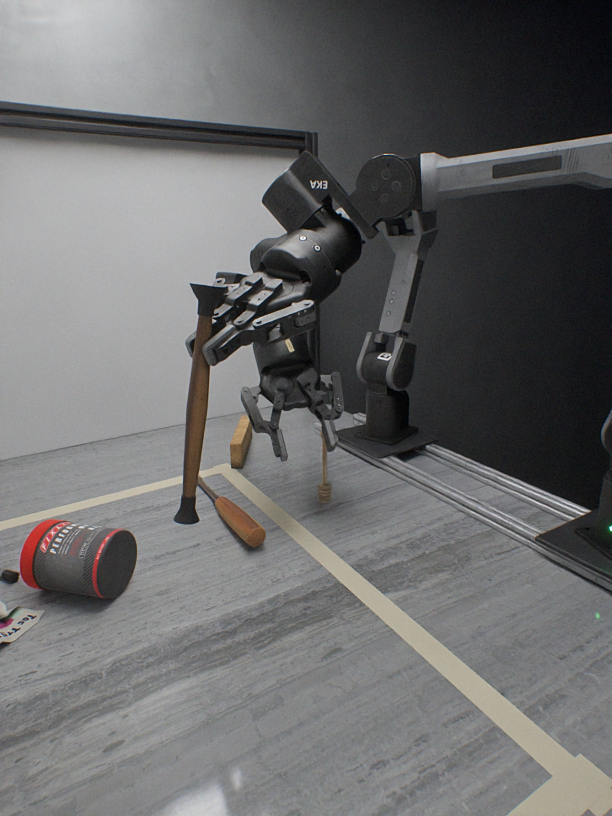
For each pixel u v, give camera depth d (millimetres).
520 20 1518
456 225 1580
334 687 484
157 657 522
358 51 1277
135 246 1012
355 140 1330
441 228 1551
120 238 995
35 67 956
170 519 770
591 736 437
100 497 837
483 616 569
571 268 1925
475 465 877
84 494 849
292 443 1035
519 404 1961
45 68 964
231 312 534
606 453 2390
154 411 1110
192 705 469
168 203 1024
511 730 442
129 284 1023
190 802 392
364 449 934
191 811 386
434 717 454
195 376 491
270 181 1120
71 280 969
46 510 802
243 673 501
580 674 496
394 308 925
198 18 1076
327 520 759
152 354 1078
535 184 532
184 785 404
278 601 596
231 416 1193
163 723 453
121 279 1013
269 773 411
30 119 857
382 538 713
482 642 534
